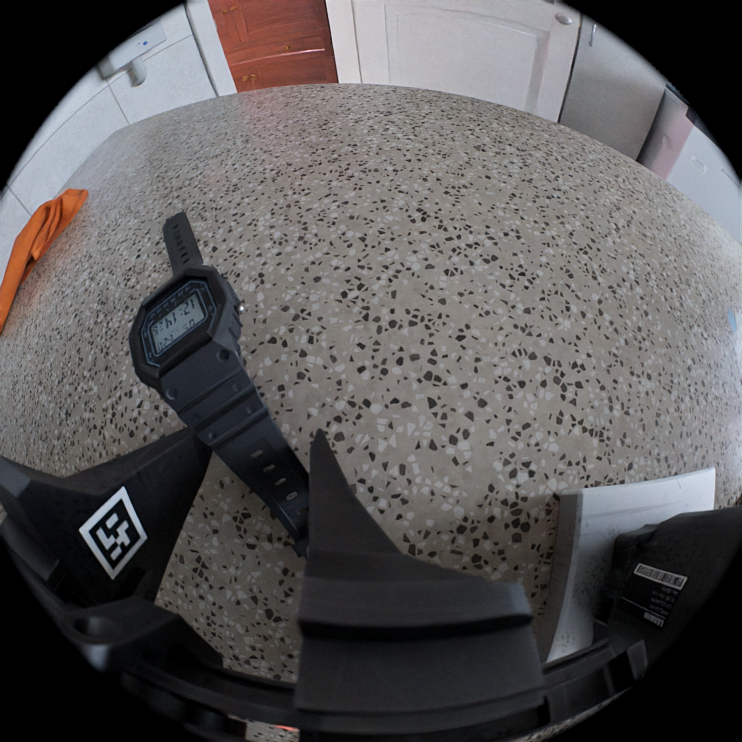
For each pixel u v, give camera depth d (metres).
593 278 0.130
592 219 0.144
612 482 0.098
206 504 0.107
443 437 0.111
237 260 0.146
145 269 0.153
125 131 0.282
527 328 0.123
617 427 0.106
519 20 0.532
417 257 0.138
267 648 0.085
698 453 0.095
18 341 0.154
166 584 0.095
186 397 0.085
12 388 0.138
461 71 0.888
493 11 0.536
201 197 0.170
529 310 0.126
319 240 0.146
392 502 0.105
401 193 0.154
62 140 0.220
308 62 1.087
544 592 0.087
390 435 0.113
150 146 0.226
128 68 0.242
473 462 0.107
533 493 0.101
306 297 0.135
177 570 0.097
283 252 0.145
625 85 0.633
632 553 0.066
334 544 0.053
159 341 0.089
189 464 0.089
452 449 0.110
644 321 0.120
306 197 0.158
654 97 0.573
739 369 0.104
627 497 0.081
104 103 0.254
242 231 0.153
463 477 0.106
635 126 0.802
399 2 0.610
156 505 0.071
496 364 0.119
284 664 0.083
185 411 0.086
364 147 0.173
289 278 0.139
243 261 0.145
